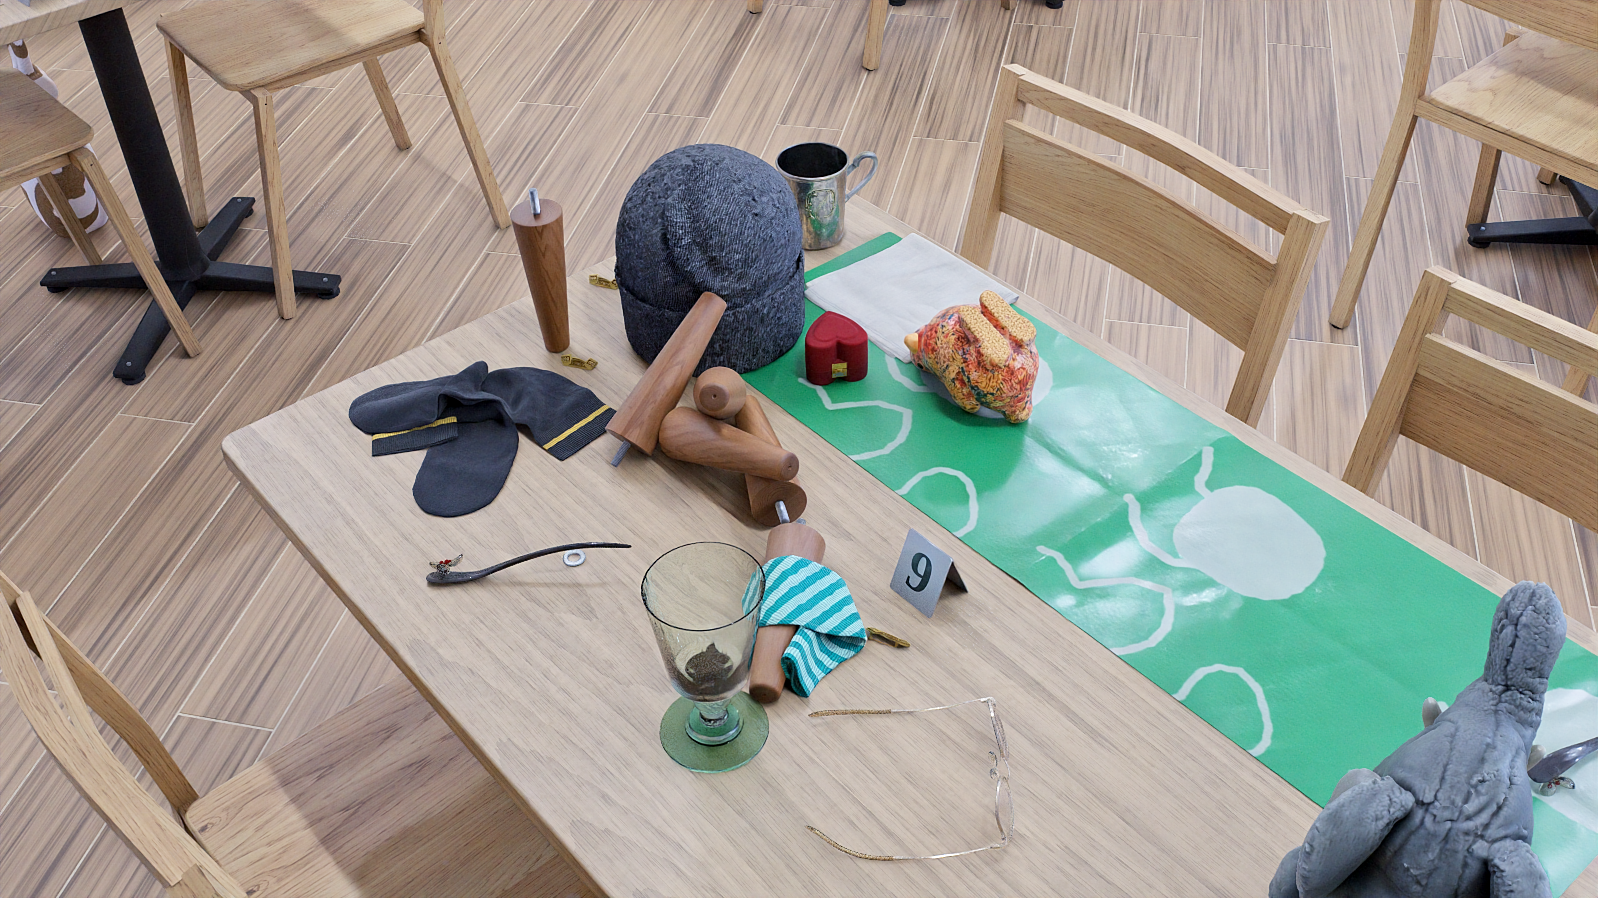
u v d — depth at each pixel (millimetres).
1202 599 1284
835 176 1632
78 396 2750
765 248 1453
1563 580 2319
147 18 3946
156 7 3995
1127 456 1423
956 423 1464
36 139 2530
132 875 1982
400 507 1395
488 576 1326
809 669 1221
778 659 1211
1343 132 3352
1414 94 2545
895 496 1391
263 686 2222
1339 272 2948
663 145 3373
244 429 1485
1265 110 3433
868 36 3577
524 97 3558
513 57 3714
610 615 1288
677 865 1101
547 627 1279
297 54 2738
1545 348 1438
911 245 1683
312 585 2376
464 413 1476
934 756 1170
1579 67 2594
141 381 2778
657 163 1480
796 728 1193
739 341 1497
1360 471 1611
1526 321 1439
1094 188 1795
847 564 1327
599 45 3751
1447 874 881
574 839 1120
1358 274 2741
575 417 1481
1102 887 1079
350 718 1583
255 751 2133
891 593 1300
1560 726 1173
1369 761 1154
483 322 1608
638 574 1324
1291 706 1196
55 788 2090
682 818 1132
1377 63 3593
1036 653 1245
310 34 2798
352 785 1518
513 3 3946
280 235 2807
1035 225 1895
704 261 1440
